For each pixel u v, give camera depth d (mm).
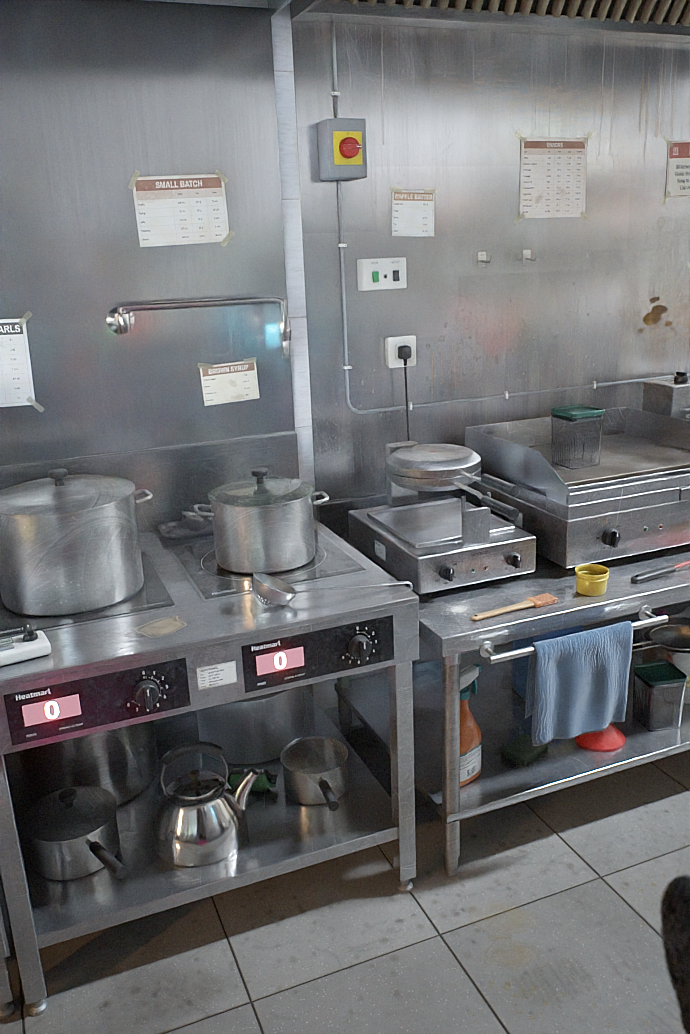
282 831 1828
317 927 1793
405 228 2186
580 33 2196
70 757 1866
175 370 2057
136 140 1893
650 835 2026
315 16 1933
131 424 2051
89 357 1975
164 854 1746
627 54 2295
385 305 2223
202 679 1530
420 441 2367
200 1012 1603
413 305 2252
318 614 1592
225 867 1728
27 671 1418
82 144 1855
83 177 1873
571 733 1808
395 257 2199
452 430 2396
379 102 2079
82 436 2016
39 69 1788
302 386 2205
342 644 1620
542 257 2360
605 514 1973
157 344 2025
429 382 2329
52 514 1556
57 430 1991
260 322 2104
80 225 1896
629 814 2103
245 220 2027
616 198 2399
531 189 2291
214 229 2004
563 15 2130
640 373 2590
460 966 1684
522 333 2399
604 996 1601
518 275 2346
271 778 1971
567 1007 1581
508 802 1913
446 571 1865
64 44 1794
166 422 2082
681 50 2354
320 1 1818
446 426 2385
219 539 1809
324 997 1624
